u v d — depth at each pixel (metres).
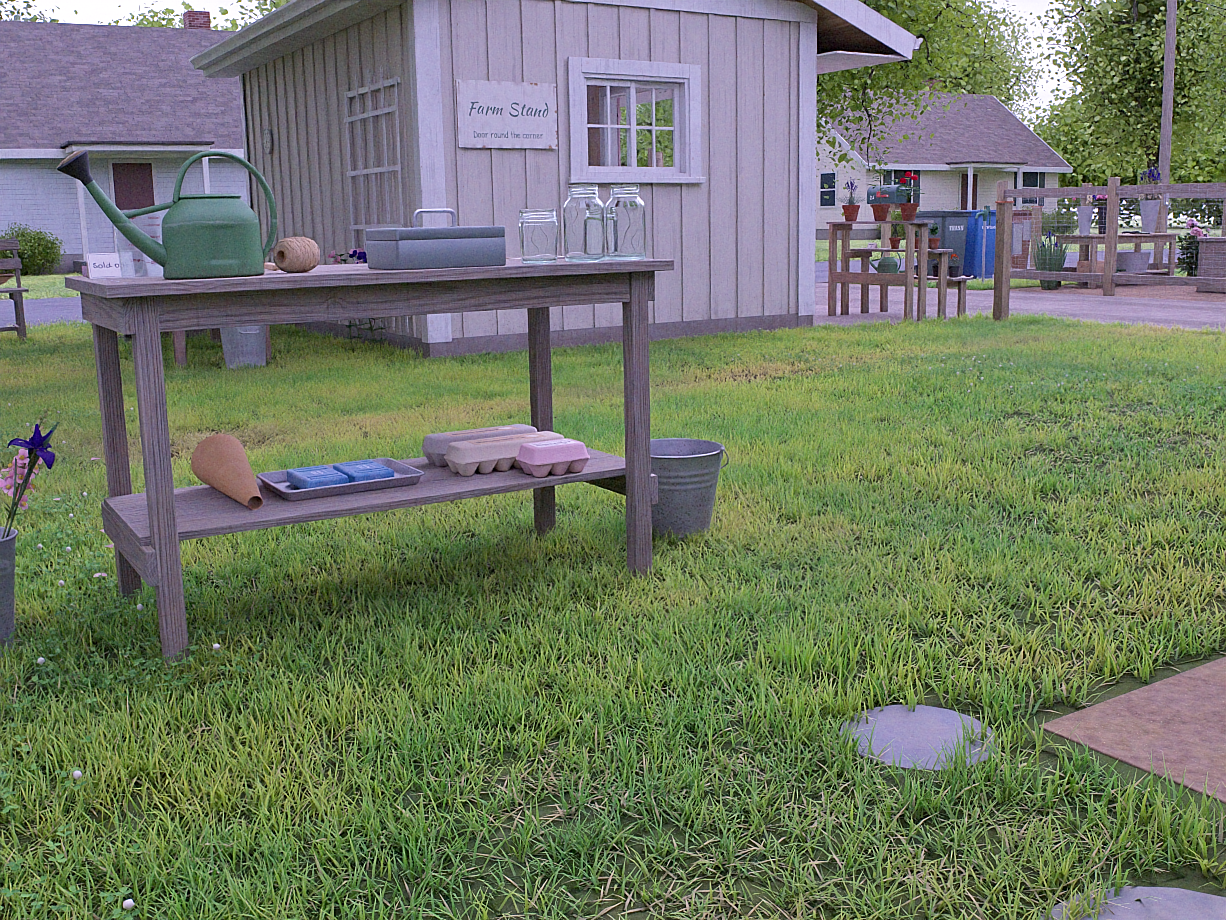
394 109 7.674
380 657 2.405
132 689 2.254
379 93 7.996
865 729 2.005
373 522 3.467
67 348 8.812
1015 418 5.020
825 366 6.899
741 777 1.854
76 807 1.745
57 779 1.800
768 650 2.330
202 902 1.522
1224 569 2.852
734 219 8.862
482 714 2.080
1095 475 3.935
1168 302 11.579
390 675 2.239
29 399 6.146
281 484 2.761
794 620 2.488
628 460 2.860
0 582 2.407
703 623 2.514
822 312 10.993
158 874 1.560
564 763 1.916
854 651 2.315
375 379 6.508
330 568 3.012
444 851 1.623
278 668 2.285
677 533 3.233
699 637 2.421
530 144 7.867
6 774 1.763
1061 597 2.629
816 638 2.266
